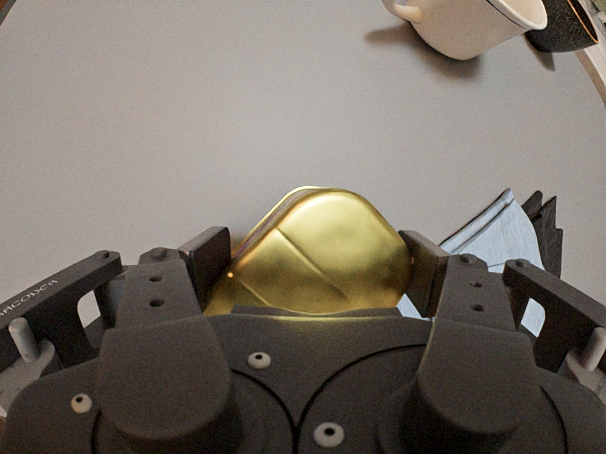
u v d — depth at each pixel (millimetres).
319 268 83
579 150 181
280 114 154
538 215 165
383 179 166
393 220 170
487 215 166
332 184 163
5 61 103
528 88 165
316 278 84
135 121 145
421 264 80
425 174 168
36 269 150
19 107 123
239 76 148
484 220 166
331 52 151
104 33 128
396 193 168
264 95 152
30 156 135
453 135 165
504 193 170
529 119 169
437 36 130
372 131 161
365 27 149
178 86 145
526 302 53
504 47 157
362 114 158
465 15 95
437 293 70
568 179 184
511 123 168
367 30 149
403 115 161
